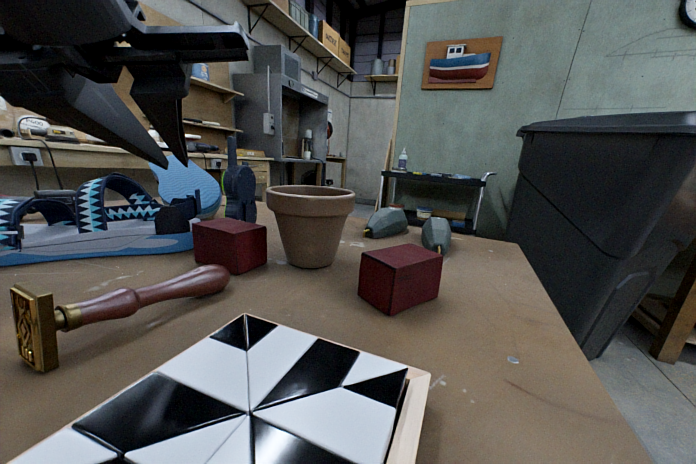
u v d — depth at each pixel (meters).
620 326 1.431
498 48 2.067
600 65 1.912
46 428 0.144
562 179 1.212
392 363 0.158
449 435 0.153
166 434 0.110
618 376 1.404
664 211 1.004
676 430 1.144
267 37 3.307
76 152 1.542
